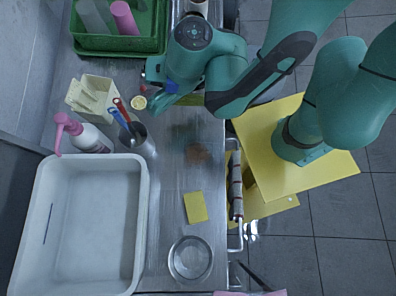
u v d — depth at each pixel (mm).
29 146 708
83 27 952
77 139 676
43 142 845
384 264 1523
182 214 781
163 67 600
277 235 1557
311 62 1918
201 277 703
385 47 432
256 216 1574
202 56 487
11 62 768
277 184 853
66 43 956
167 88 602
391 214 1603
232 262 1389
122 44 951
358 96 484
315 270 1504
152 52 949
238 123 918
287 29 371
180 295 718
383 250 1544
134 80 917
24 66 816
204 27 475
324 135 552
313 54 1937
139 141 768
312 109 659
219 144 849
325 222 1582
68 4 1004
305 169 870
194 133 860
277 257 1520
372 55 452
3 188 651
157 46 952
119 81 915
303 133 699
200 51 473
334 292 1475
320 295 1469
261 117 925
